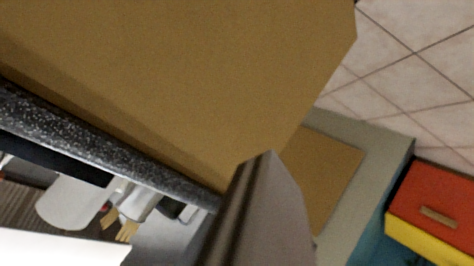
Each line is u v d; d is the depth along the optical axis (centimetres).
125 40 26.4
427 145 124.6
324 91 143.9
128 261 357.6
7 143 25.0
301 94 56.9
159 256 401.0
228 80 39.1
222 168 45.9
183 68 32.6
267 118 50.6
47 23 21.5
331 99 146.7
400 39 82.7
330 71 63.3
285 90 51.6
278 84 49.1
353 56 103.9
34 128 21.3
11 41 20.3
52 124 22.3
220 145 43.2
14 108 20.0
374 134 137.7
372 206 118.3
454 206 117.6
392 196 155.4
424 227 119.0
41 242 181.6
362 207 120.3
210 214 163.2
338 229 120.4
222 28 34.8
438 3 66.1
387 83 104.7
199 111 37.1
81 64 24.3
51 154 27.9
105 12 24.2
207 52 34.4
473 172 119.4
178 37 30.5
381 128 137.5
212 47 34.7
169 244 408.0
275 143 56.4
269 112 50.3
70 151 24.1
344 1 55.9
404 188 132.4
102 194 52.3
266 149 54.5
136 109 30.0
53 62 22.7
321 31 53.5
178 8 29.3
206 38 33.5
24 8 20.2
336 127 152.7
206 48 34.0
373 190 122.0
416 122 114.8
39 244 181.1
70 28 22.7
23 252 175.3
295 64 50.9
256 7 37.9
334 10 54.2
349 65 110.4
